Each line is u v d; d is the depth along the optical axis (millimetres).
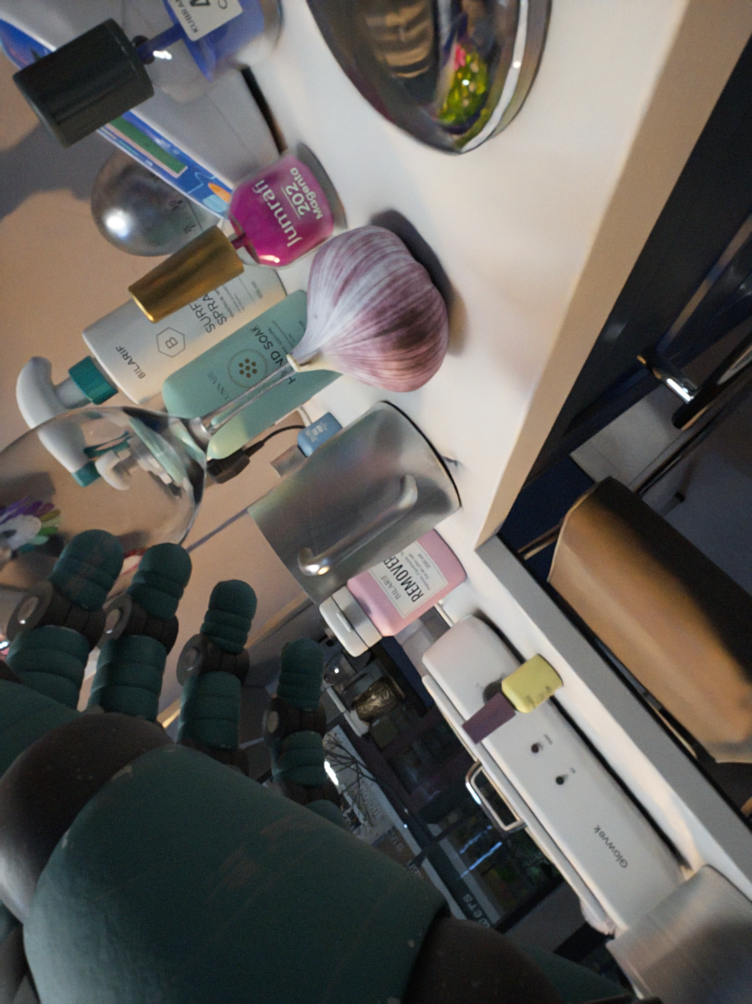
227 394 328
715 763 1280
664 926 350
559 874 3555
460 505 347
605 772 446
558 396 205
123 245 330
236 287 371
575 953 3368
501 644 482
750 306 392
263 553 1155
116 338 360
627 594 953
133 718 70
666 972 332
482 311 177
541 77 105
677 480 1469
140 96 169
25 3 183
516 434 214
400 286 176
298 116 203
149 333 362
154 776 60
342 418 511
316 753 142
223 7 160
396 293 176
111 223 319
